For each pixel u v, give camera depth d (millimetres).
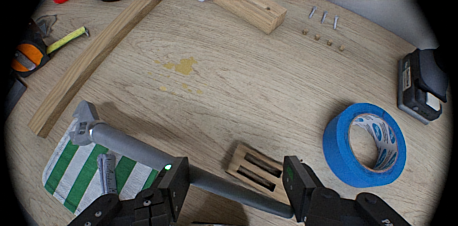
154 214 69
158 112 271
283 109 276
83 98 278
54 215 211
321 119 272
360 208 68
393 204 225
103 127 176
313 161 249
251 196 106
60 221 209
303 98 284
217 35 328
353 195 232
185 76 294
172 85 288
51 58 311
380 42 340
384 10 330
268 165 235
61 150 242
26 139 249
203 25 337
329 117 273
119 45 319
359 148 256
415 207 222
